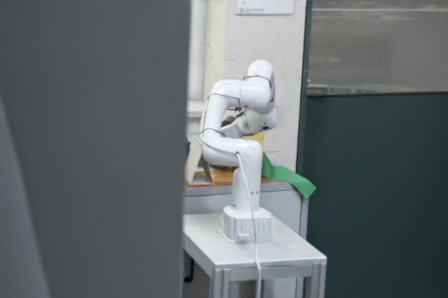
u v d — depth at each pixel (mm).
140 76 1070
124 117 1073
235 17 3894
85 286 1096
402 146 4560
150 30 1064
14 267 950
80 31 1039
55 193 1064
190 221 3456
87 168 1070
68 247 1081
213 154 3267
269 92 3368
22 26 1018
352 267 4598
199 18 4029
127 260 1106
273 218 3528
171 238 1119
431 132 4597
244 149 3255
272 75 3421
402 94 4512
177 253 1125
